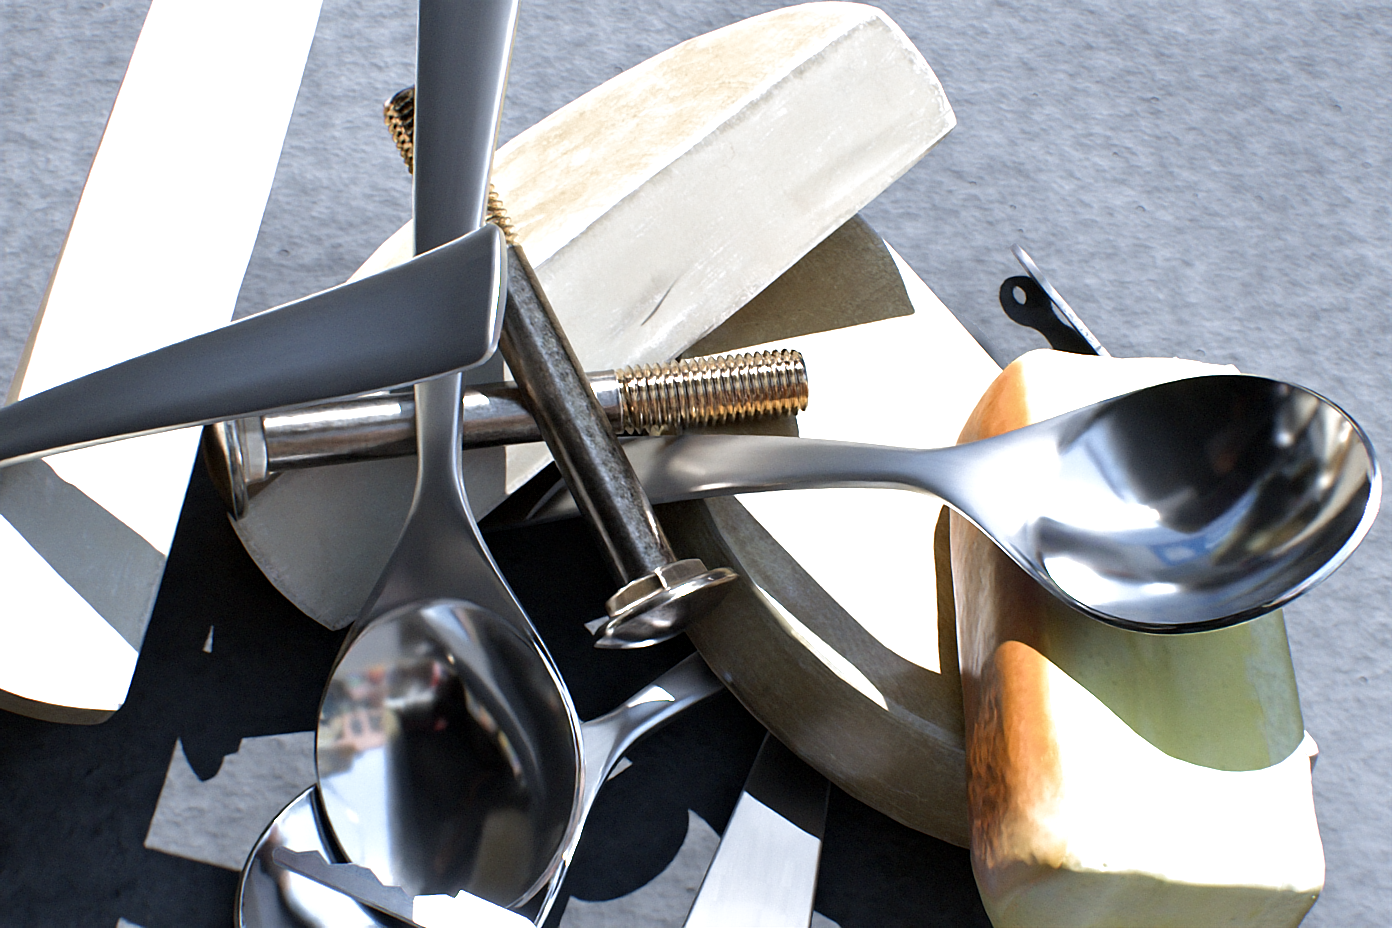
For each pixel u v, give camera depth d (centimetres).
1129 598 37.6
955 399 45.6
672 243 44.2
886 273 47.2
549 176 46.6
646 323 44.5
